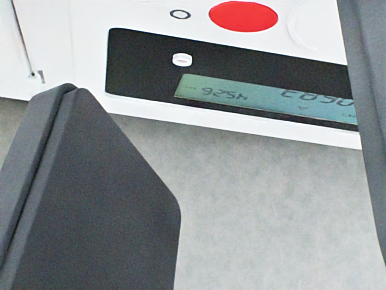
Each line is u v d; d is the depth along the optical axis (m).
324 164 0.236
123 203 0.082
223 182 0.227
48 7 0.139
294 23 0.123
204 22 0.128
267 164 0.232
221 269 0.219
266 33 0.130
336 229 0.230
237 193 0.227
